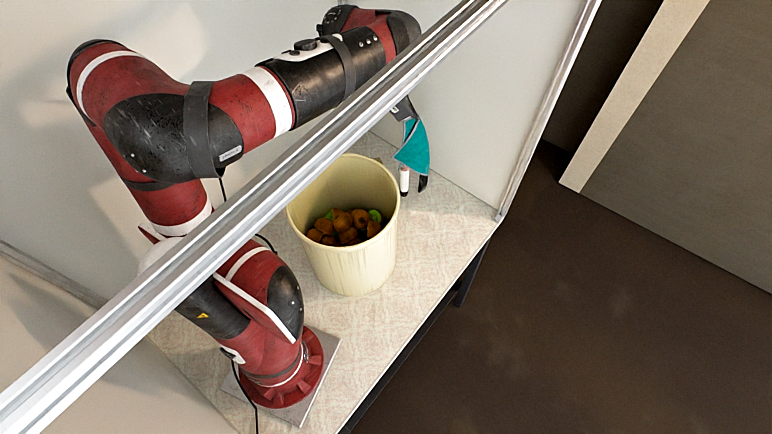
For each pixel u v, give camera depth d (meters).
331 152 0.292
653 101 1.684
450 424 1.750
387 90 0.304
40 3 0.601
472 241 1.244
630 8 1.706
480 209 1.299
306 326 1.107
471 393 1.809
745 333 1.930
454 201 1.313
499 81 0.942
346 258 0.947
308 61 0.548
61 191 0.776
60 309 0.744
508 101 0.966
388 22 0.643
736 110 1.525
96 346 0.215
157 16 0.740
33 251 0.797
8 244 0.746
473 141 1.143
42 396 0.203
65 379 0.207
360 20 0.709
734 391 1.808
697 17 1.393
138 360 0.859
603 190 2.178
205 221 0.251
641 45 1.560
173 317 1.135
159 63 0.790
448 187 1.339
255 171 1.184
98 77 0.476
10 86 0.627
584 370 1.853
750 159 1.619
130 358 0.826
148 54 0.764
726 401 1.789
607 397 1.799
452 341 1.918
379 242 0.950
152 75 0.484
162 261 0.238
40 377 0.209
